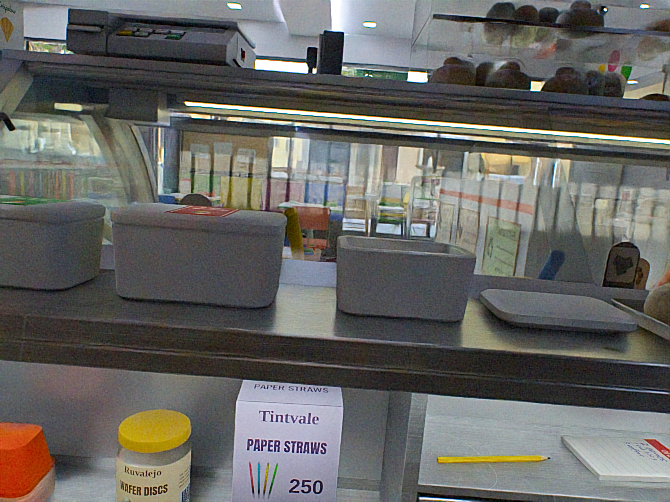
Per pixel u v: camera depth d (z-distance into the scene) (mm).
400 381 535
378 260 595
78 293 614
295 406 672
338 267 617
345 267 601
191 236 586
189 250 589
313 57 1106
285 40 7855
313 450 684
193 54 1068
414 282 602
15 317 529
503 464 696
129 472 693
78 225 626
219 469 849
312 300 668
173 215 584
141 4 7477
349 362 532
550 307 630
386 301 607
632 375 530
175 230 585
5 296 578
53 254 602
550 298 680
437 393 536
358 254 593
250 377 536
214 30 1131
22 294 591
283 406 672
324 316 599
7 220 595
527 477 670
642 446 760
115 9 7816
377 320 600
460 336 564
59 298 587
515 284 768
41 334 532
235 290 600
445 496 646
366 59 7883
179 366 535
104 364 536
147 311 565
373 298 606
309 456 685
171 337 530
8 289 607
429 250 698
